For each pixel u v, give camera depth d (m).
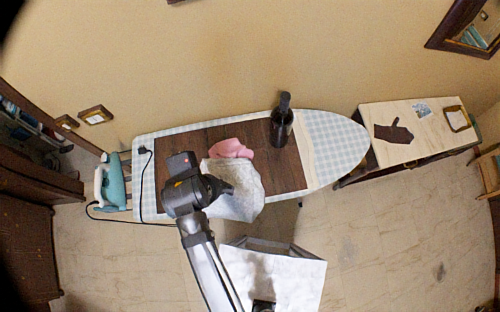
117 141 0.874
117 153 0.802
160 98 0.684
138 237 1.492
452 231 1.500
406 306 1.297
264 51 0.589
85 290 1.273
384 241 1.506
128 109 0.686
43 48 0.304
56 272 1.282
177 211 0.321
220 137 0.827
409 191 1.641
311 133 0.842
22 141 1.311
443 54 0.657
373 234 1.528
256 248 1.500
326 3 0.446
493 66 0.719
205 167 0.774
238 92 0.760
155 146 0.813
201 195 0.334
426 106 0.997
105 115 0.636
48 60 0.346
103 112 0.621
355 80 0.806
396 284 1.377
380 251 1.480
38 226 1.185
